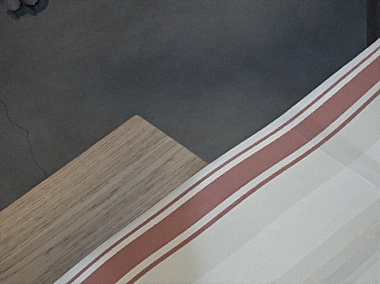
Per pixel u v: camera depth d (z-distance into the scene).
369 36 1.504
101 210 1.237
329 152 0.851
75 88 2.100
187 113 2.005
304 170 0.839
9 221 1.241
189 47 2.155
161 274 0.774
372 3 1.449
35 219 1.239
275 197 0.821
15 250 1.206
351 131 0.865
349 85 0.903
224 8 2.241
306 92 2.010
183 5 2.266
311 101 0.894
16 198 1.889
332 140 0.860
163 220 0.811
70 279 0.778
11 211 1.253
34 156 1.966
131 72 2.117
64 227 1.224
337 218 0.797
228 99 2.021
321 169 0.838
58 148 1.975
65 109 2.056
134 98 2.056
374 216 0.794
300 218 0.802
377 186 0.817
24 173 1.935
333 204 0.809
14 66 2.178
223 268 0.774
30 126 2.031
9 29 2.279
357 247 0.774
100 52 2.178
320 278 0.757
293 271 0.765
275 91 2.022
